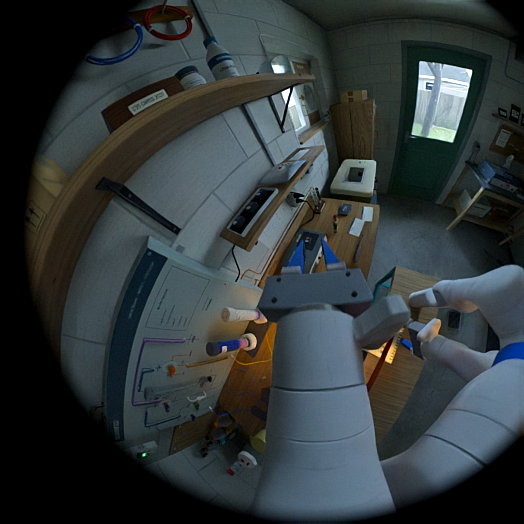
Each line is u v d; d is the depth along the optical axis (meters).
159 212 0.203
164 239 0.225
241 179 0.423
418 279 0.619
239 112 0.310
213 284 0.300
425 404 0.378
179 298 0.206
